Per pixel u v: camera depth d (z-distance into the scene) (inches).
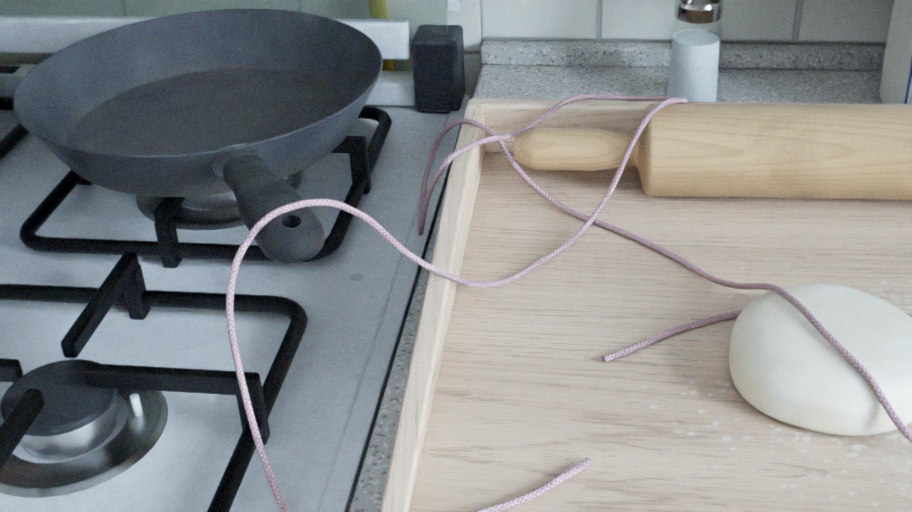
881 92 32.03
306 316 25.41
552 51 35.62
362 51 31.85
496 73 35.59
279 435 22.87
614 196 27.63
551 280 24.65
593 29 35.70
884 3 34.02
